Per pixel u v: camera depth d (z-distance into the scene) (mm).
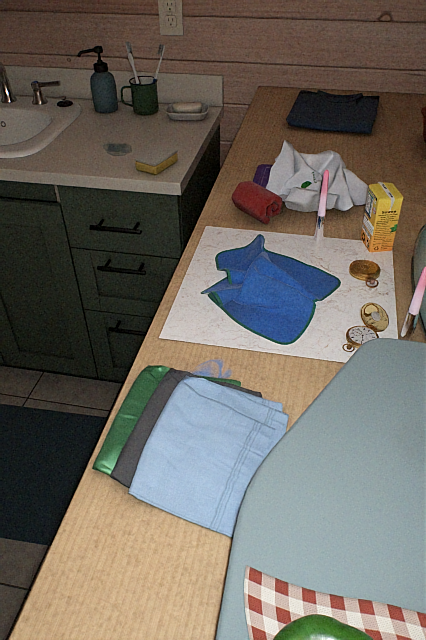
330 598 437
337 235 1003
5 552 1510
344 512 494
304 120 1373
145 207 1394
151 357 770
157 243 1457
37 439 1794
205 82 1662
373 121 1361
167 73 1670
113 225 1450
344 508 497
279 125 1406
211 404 669
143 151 1456
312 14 1504
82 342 1766
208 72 1659
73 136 1542
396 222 921
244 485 601
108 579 536
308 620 344
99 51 1579
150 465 605
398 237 995
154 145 1485
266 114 1466
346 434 559
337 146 1302
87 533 573
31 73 1756
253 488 514
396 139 1327
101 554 555
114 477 605
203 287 888
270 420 671
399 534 477
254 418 668
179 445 624
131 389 708
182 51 1636
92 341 1754
